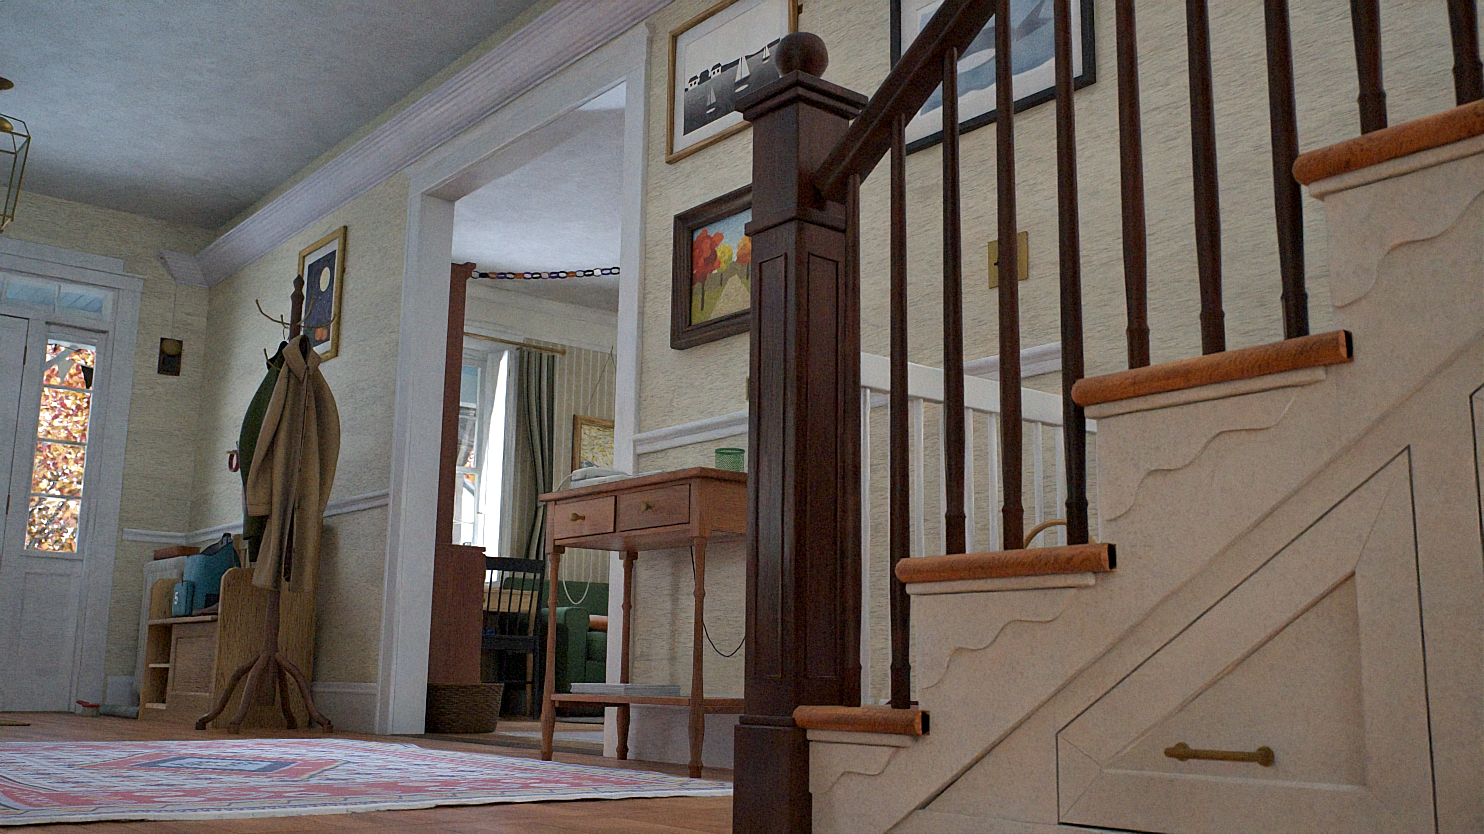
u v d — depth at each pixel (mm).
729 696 3768
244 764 3369
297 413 5622
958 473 1854
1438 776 1314
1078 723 1643
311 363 5689
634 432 4281
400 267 5867
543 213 7575
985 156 3296
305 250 6707
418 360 5641
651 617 4115
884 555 3387
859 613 1979
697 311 4117
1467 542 1321
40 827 2053
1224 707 1507
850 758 1908
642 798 2747
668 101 4366
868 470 2363
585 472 3967
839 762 1924
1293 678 1450
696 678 3369
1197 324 2780
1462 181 1352
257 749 4023
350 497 5906
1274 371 1472
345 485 6023
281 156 6802
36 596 7176
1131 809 1571
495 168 5446
